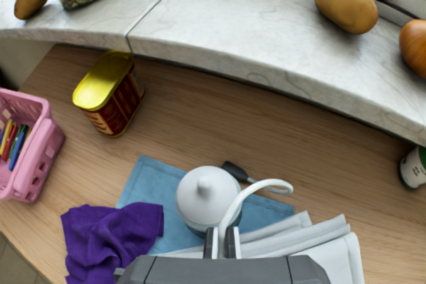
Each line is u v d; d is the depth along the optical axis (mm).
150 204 298
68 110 382
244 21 238
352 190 305
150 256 123
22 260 949
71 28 258
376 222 282
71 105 387
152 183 320
